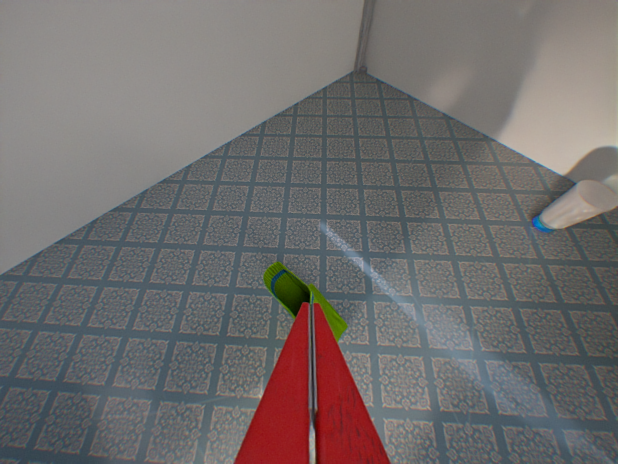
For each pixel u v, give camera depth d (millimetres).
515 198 531
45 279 467
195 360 393
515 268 453
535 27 454
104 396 371
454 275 450
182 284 456
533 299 425
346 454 90
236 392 370
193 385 376
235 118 609
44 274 472
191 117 531
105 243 503
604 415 342
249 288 449
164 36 408
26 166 395
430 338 399
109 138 451
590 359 377
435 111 682
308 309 164
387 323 413
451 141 622
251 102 610
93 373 387
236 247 490
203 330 415
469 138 626
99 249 496
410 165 585
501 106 568
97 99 402
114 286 457
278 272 240
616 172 486
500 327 404
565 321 406
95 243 503
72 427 353
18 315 435
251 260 476
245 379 378
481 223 502
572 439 331
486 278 446
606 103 442
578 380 364
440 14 551
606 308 414
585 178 529
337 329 368
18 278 470
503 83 540
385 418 350
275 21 517
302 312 160
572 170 538
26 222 447
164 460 333
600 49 412
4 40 300
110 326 422
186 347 403
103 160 468
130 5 356
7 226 430
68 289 456
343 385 115
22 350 406
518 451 327
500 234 489
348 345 398
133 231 515
